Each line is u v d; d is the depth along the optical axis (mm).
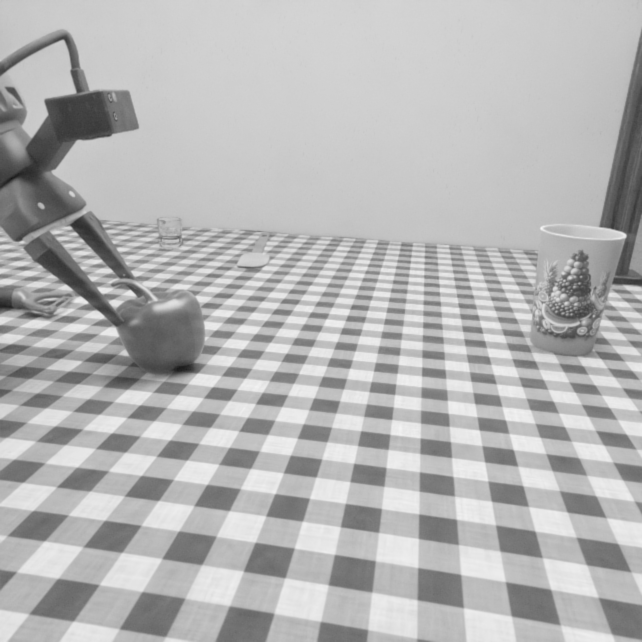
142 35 1112
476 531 348
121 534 335
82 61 1152
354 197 1150
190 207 1208
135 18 1104
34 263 893
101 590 296
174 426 450
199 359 572
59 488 373
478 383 543
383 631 279
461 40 1027
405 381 541
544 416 487
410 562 322
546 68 1017
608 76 1009
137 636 272
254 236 1151
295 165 1144
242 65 1105
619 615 294
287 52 1080
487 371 570
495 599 300
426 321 704
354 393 514
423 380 545
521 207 1096
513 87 1032
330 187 1148
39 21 1143
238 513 355
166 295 561
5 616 281
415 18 1025
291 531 342
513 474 405
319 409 483
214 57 1108
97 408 473
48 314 679
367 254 1036
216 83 1123
